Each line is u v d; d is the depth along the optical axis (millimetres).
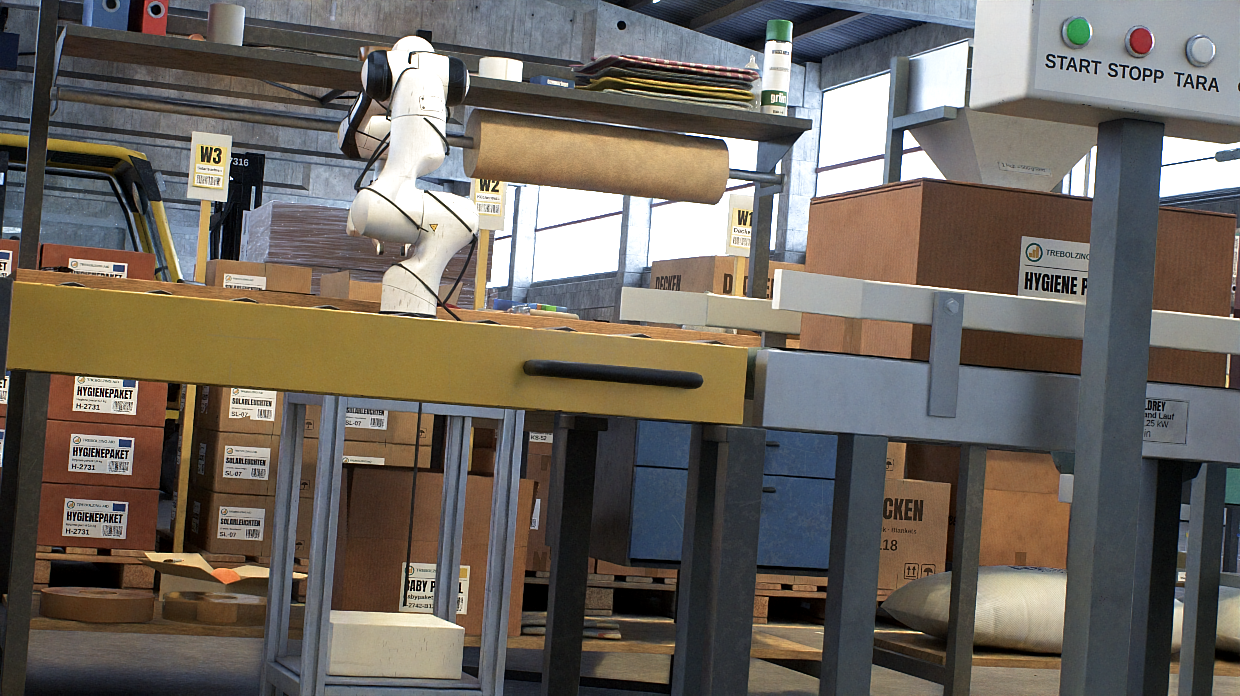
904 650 5120
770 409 2167
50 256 7420
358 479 4534
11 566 4169
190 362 1965
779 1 35069
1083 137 5314
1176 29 2173
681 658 2601
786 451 4707
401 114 4238
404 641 4107
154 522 6934
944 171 5444
